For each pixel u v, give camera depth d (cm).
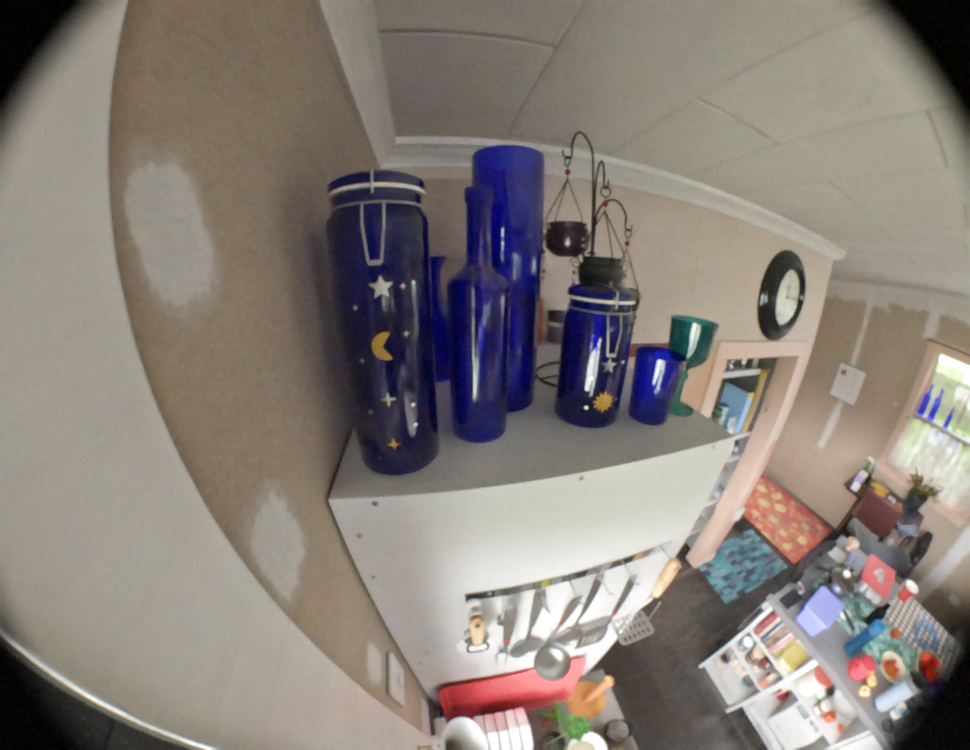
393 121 50.7
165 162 7.8
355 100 35.3
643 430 39.5
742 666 99.2
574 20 24.1
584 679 76.6
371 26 23.5
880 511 113.5
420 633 42.3
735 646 103.7
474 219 73.9
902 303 122.9
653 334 97.5
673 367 104.4
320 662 15.4
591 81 37.2
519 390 52.4
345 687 17.5
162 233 8.7
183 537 7.9
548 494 32.3
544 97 43.6
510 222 75.7
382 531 30.4
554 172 70.7
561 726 62.1
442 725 56.8
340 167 35.3
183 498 8.4
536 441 37.9
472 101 45.5
